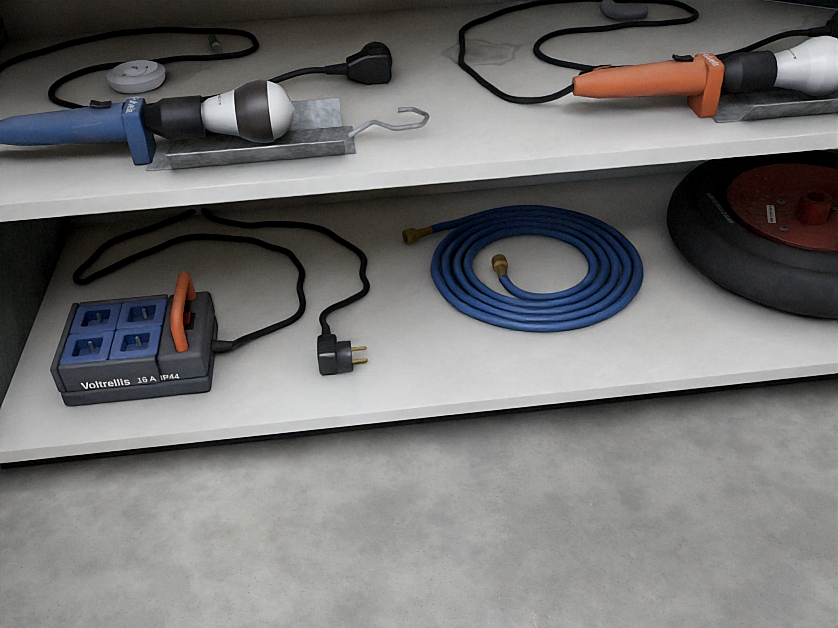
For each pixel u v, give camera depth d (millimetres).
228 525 930
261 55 1033
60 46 1069
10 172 815
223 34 1095
